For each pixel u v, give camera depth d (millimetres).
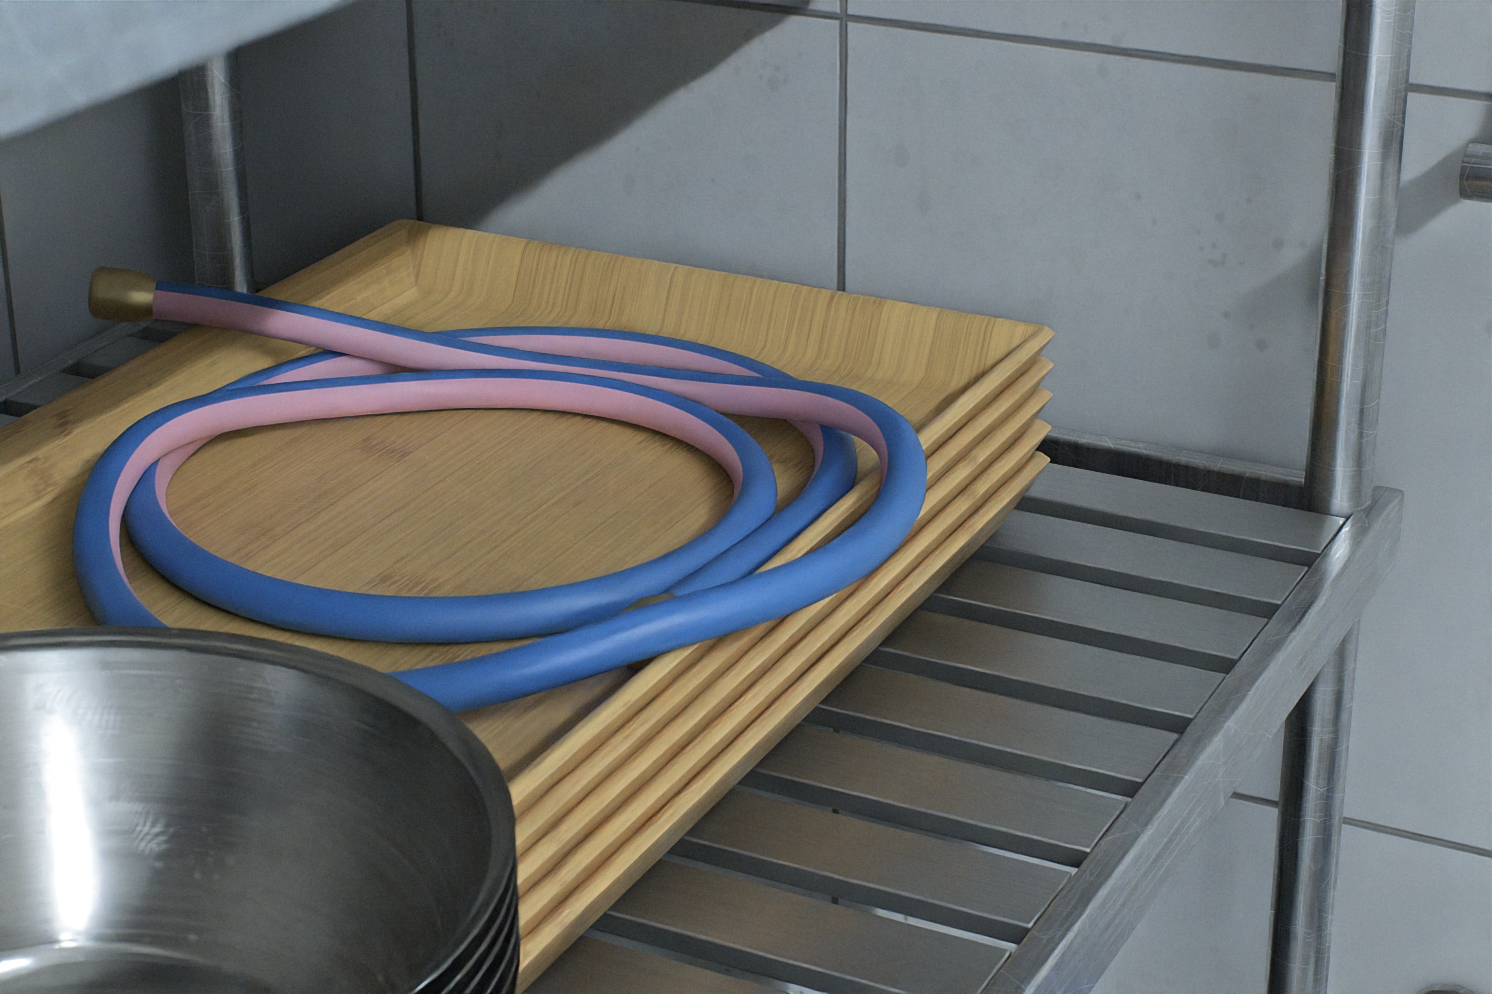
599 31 1195
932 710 921
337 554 903
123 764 714
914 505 856
